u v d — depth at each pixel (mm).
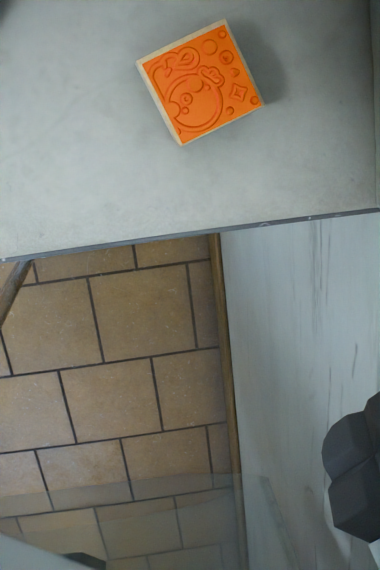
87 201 188
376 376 347
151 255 1094
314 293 462
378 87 179
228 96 161
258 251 672
